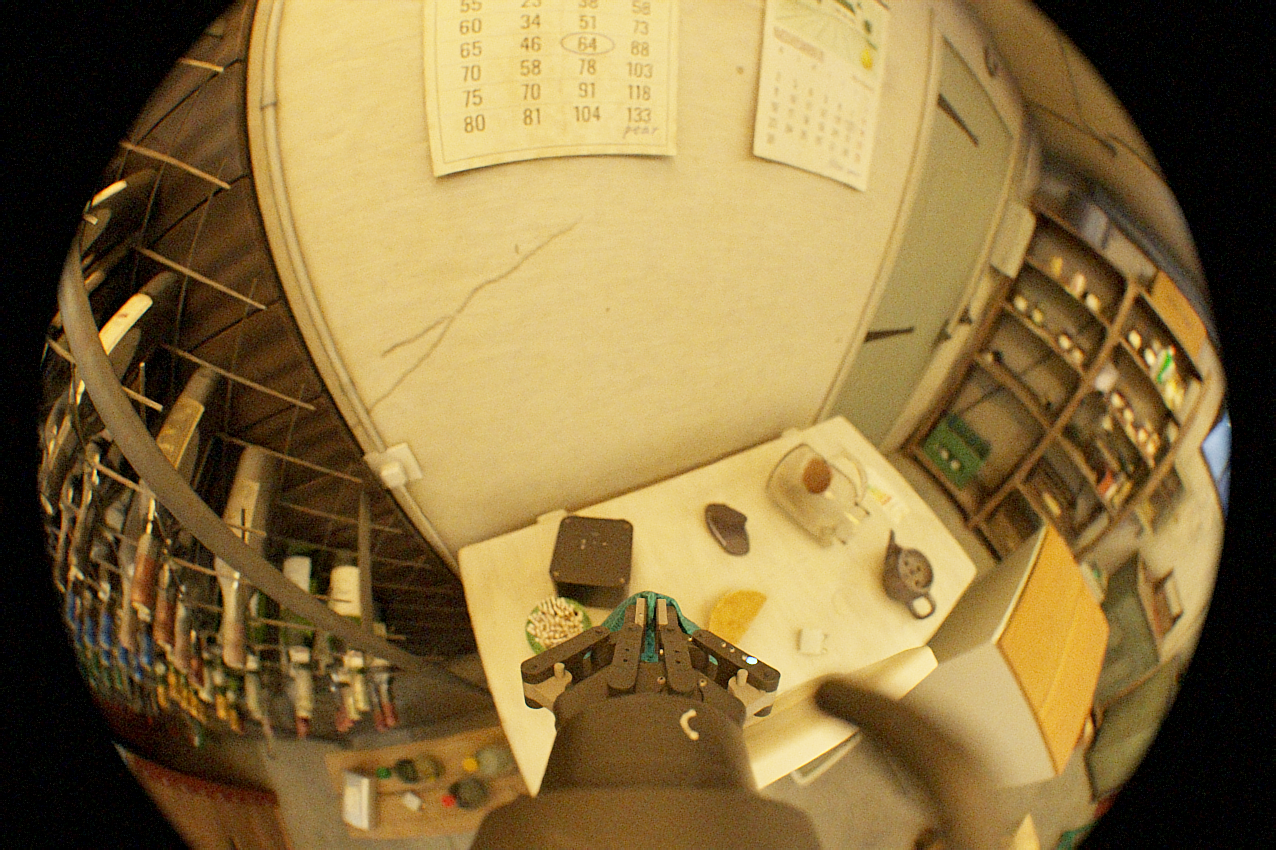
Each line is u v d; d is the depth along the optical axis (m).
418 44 0.166
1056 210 0.714
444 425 0.540
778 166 0.446
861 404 1.228
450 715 0.939
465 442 0.583
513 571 0.589
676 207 0.450
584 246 0.443
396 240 0.324
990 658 0.539
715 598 0.575
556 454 0.704
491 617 0.528
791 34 0.260
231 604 0.204
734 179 0.444
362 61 0.148
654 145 0.360
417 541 0.621
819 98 0.357
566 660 0.158
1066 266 0.819
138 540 0.131
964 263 0.892
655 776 0.068
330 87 0.150
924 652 0.163
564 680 0.150
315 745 0.747
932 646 0.900
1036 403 1.186
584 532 0.551
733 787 0.068
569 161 0.350
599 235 0.440
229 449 0.304
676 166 0.402
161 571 0.132
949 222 0.696
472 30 0.178
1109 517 0.683
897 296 0.840
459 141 0.272
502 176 0.331
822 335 0.812
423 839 0.620
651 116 0.330
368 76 0.167
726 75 0.312
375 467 0.510
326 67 0.127
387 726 0.546
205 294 0.181
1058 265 0.748
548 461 0.708
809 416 1.078
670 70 0.287
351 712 0.401
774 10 0.225
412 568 0.670
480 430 0.581
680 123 0.355
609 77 0.278
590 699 0.130
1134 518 0.582
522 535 0.639
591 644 0.173
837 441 0.859
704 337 0.655
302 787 0.578
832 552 0.638
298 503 0.427
